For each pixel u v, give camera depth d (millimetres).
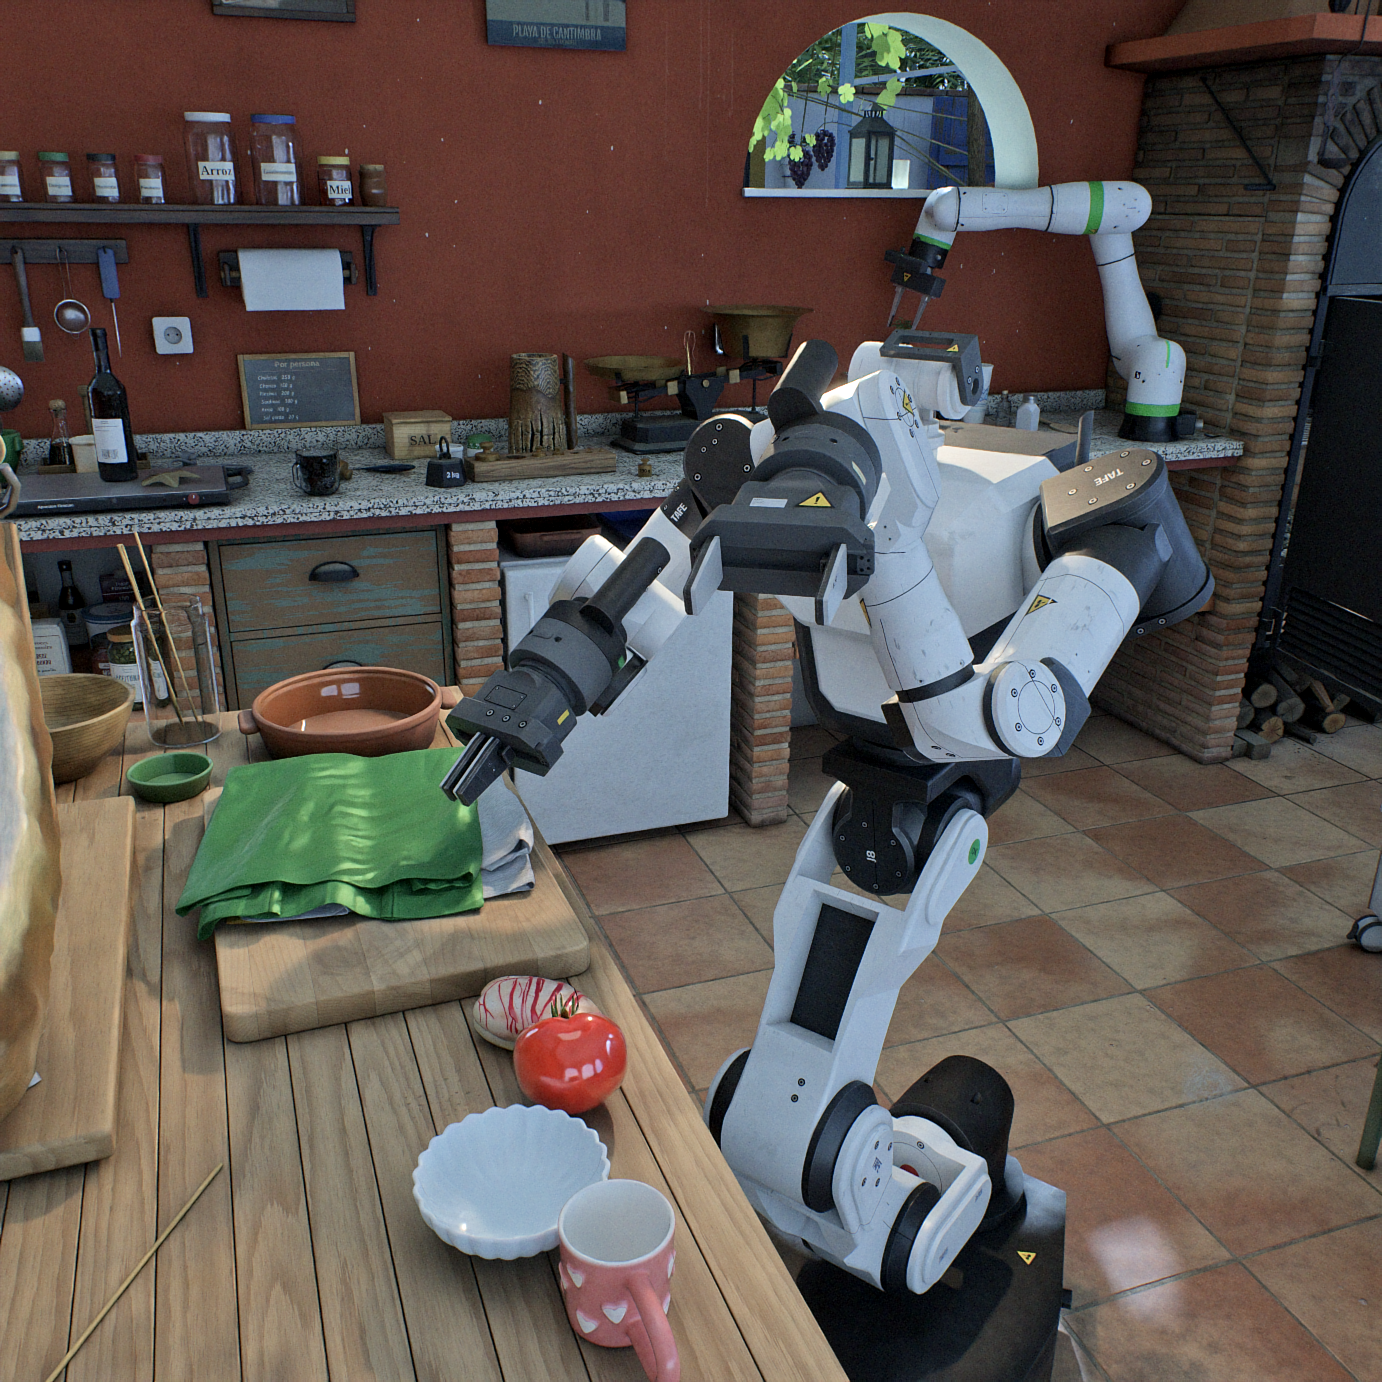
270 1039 1031
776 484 900
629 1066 1002
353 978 1061
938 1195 1679
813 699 1394
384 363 3217
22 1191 875
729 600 3104
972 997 2662
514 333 3300
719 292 3447
